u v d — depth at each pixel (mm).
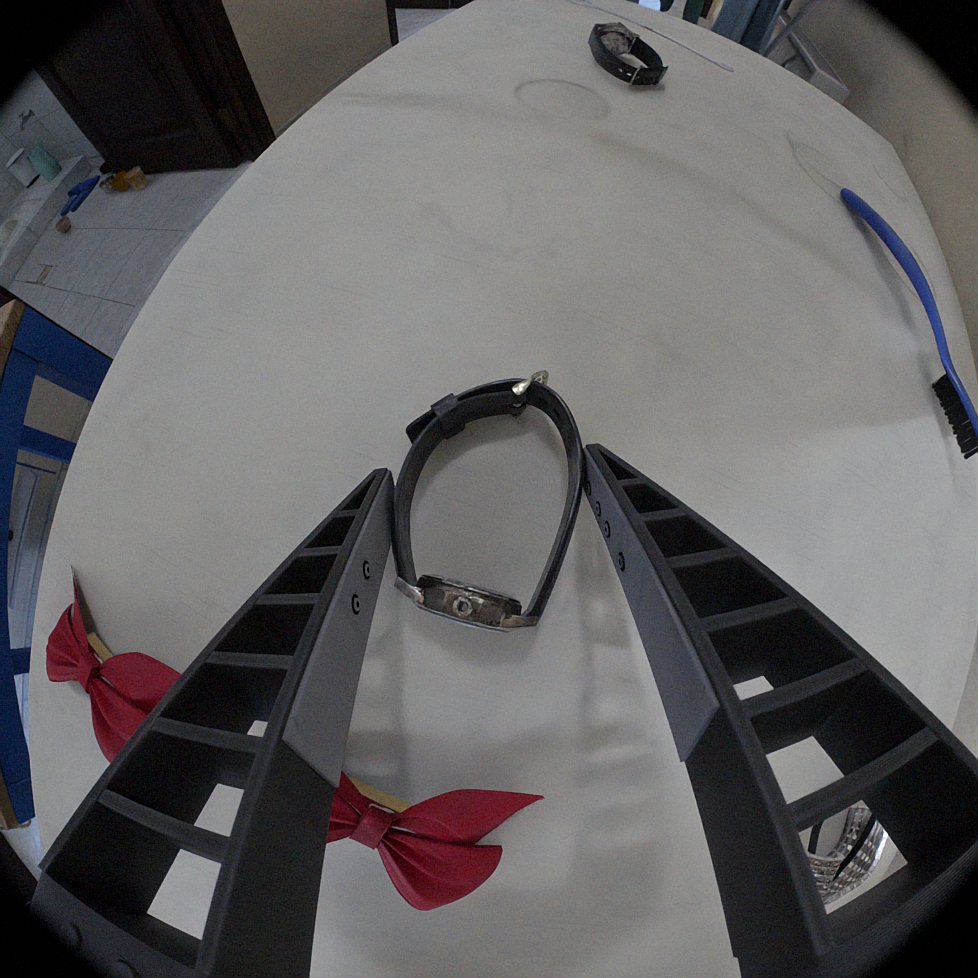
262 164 158
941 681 124
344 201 152
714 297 150
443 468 134
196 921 93
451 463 134
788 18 378
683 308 148
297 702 51
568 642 126
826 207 173
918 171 205
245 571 126
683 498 135
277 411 135
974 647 133
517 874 110
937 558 136
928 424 149
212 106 768
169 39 441
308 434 134
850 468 141
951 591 133
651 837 114
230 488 130
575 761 119
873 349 154
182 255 147
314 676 58
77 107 577
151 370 136
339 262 146
